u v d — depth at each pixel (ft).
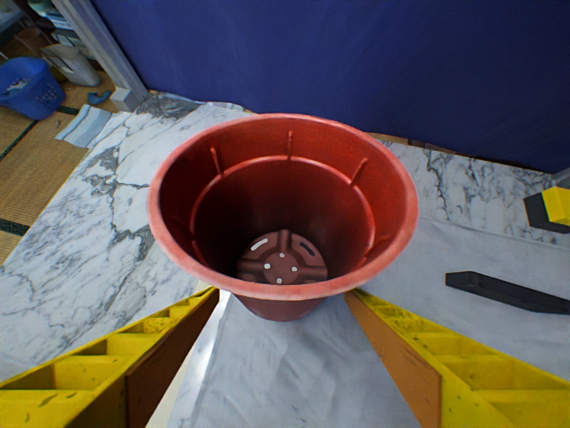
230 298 1.126
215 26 1.202
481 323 1.105
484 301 1.148
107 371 0.183
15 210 3.814
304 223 0.854
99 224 1.276
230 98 1.656
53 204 1.321
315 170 0.660
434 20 0.952
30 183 4.037
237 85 1.517
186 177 0.488
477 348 0.206
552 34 0.896
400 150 1.550
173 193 0.432
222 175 0.605
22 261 1.180
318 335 1.067
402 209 0.371
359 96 1.339
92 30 1.230
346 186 0.599
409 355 0.206
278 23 1.092
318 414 0.944
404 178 0.405
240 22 1.115
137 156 1.478
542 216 1.271
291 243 0.899
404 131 1.540
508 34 0.937
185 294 1.131
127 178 1.406
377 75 1.204
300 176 0.701
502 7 0.868
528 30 0.909
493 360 0.183
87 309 1.093
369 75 1.209
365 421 0.938
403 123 1.481
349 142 0.545
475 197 1.407
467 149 1.511
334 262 0.726
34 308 1.089
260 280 0.783
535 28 0.898
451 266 1.219
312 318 1.097
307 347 1.045
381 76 1.207
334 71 1.240
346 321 1.094
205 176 0.557
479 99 1.207
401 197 0.393
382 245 0.368
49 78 4.507
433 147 3.719
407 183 0.395
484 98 1.194
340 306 1.122
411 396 0.204
